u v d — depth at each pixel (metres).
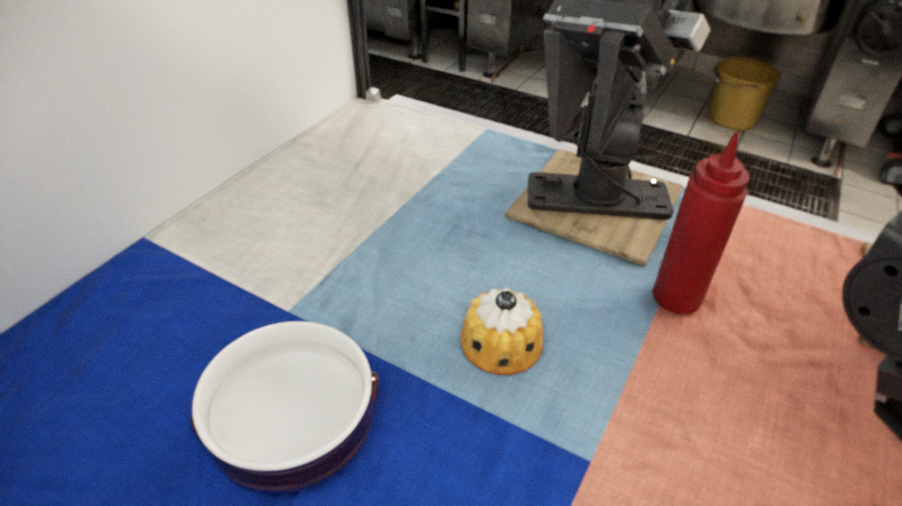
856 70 2.111
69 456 0.490
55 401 0.533
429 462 0.491
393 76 3.099
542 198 0.754
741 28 2.909
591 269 0.675
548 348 0.586
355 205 0.770
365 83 0.986
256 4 0.750
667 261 0.596
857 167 2.413
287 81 0.851
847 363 0.567
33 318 0.614
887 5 1.902
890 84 2.074
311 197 0.784
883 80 2.079
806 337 0.594
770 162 2.436
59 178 0.600
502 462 0.491
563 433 0.512
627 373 0.561
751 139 2.582
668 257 0.593
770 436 0.506
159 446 0.500
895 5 1.854
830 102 2.224
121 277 0.665
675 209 0.764
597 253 0.697
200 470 0.483
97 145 0.626
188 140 0.732
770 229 0.732
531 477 0.480
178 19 0.659
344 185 0.806
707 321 0.612
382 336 0.598
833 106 2.226
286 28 0.812
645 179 0.801
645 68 0.498
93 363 0.569
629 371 0.563
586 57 0.525
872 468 0.480
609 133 0.516
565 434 0.511
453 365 0.570
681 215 0.559
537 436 0.510
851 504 0.456
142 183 0.694
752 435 0.507
